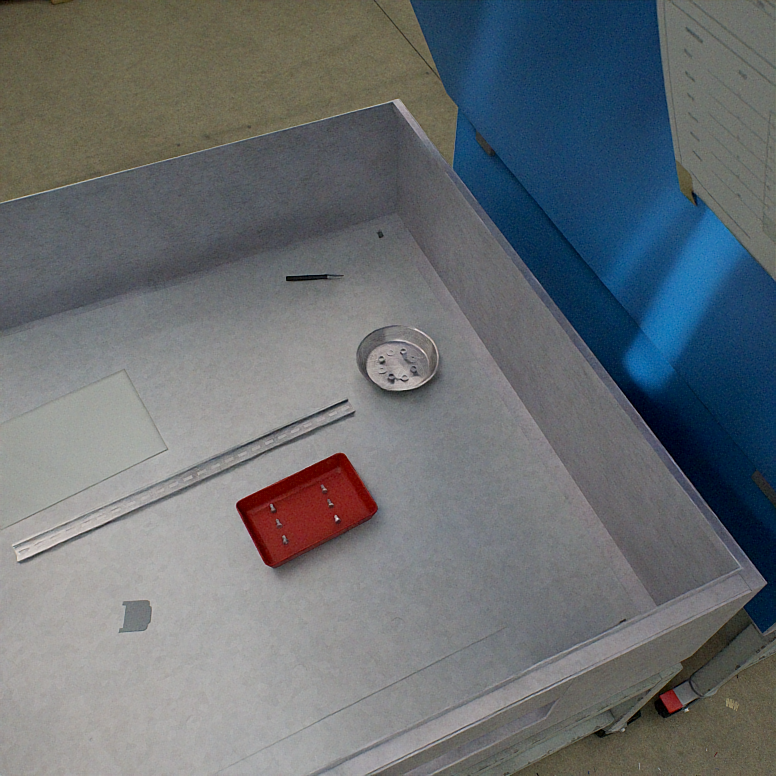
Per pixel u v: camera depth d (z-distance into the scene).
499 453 1.351
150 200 1.452
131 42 3.000
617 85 0.714
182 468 1.331
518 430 1.379
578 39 0.737
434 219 1.546
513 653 1.150
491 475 1.326
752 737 1.547
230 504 1.291
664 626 0.908
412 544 1.251
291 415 1.396
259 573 1.221
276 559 1.230
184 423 1.384
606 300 1.288
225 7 3.154
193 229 1.545
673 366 1.121
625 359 1.294
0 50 2.963
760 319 0.723
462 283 1.521
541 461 1.342
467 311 1.545
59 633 1.164
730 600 0.929
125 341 1.494
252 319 1.528
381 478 1.321
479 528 1.268
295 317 1.531
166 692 1.113
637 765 1.516
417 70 2.900
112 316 1.530
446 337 1.504
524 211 1.448
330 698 1.110
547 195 1.231
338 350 1.483
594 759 1.522
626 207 0.897
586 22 0.696
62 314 1.563
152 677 1.127
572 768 1.512
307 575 1.219
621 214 0.930
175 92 2.810
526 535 1.261
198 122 2.707
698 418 1.161
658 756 1.526
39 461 1.337
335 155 1.551
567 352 1.212
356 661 1.140
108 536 1.256
